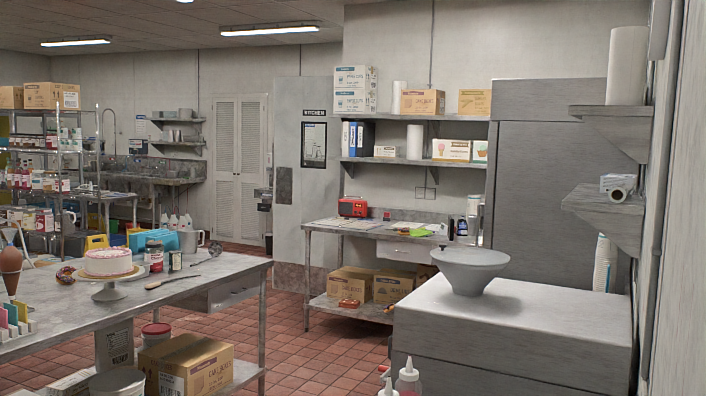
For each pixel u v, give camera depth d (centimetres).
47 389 292.9
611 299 188.7
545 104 287.4
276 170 565.8
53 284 267.4
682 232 75.6
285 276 573.4
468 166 428.2
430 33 462.0
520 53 432.5
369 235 424.9
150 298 250.2
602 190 231.9
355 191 506.0
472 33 447.0
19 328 201.0
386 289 463.2
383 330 472.4
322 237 549.9
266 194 729.6
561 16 417.3
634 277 221.4
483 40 443.8
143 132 865.4
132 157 875.4
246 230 795.6
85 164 921.4
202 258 327.8
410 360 155.0
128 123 877.7
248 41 720.2
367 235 425.7
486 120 419.1
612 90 202.7
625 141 201.4
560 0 416.5
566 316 169.7
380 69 484.2
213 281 282.5
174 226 795.9
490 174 303.4
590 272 285.7
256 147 774.3
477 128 452.5
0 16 594.1
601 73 409.2
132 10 542.5
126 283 272.5
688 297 63.9
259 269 318.2
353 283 467.8
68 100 542.7
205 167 813.5
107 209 575.9
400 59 475.4
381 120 488.4
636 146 200.0
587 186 260.6
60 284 267.7
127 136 881.3
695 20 82.5
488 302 181.5
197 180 800.4
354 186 506.0
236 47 774.6
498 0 435.9
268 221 778.9
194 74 811.2
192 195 834.6
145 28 643.5
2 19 611.4
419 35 466.2
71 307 235.1
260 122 767.1
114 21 604.3
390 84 481.5
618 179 228.6
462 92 427.7
